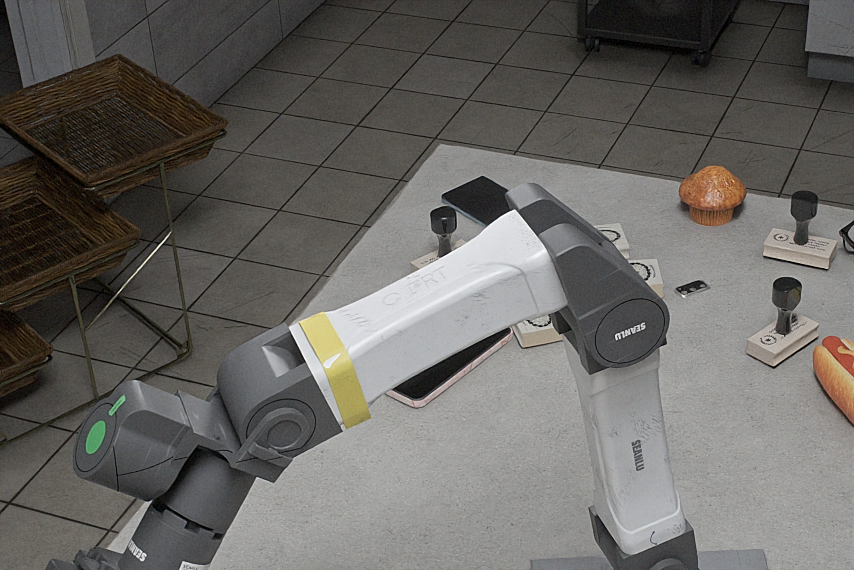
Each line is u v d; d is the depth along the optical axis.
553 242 1.078
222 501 1.100
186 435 1.072
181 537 1.097
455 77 4.069
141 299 3.310
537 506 1.549
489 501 1.558
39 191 3.177
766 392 1.676
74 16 3.378
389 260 1.920
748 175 3.596
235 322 3.225
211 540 1.107
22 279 2.930
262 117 3.944
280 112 3.961
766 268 1.865
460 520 1.538
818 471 1.570
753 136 3.740
